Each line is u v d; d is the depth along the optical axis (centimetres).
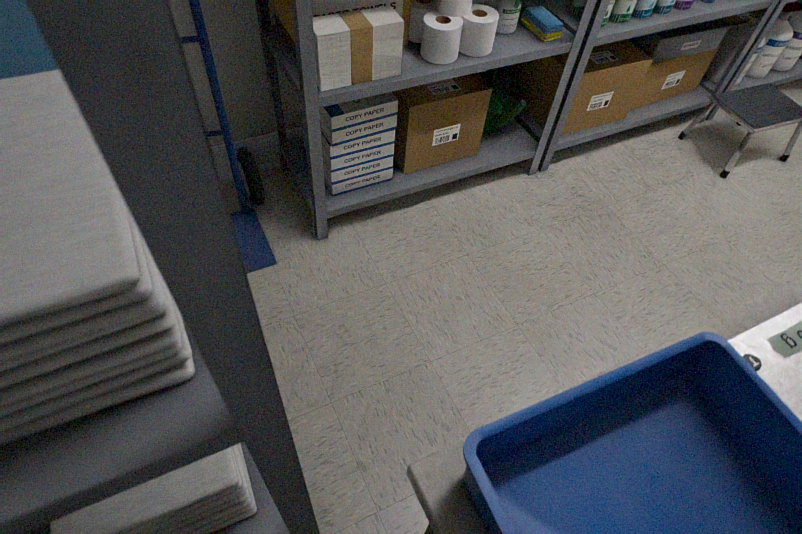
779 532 42.2
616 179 205.4
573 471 44.1
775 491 43.7
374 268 170.3
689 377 49.0
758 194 205.6
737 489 44.1
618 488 43.5
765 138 228.8
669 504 43.0
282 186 190.6
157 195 20.3
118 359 35.5
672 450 45.8
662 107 216.9
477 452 40.3
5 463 36.1
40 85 40.7
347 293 163.5
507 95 214.7
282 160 190.6
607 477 44.0
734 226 193.7
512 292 168.1
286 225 179.1
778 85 256.6
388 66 139.9
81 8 14.6
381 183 177.6
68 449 36.9
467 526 41.2
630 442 46.0
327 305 160.3
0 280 29.6
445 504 42.1
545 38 159.1
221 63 160.7
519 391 147.0
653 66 199.5
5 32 52.5
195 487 61.6
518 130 200.8
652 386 48.9
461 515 41.6
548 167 207.1
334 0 133.7
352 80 138.0
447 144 179.7
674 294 172.1
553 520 41.6
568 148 215.3
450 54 146.6
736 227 193.4
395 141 178.8
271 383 35.4
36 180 34.3
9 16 54.4
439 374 148.6
